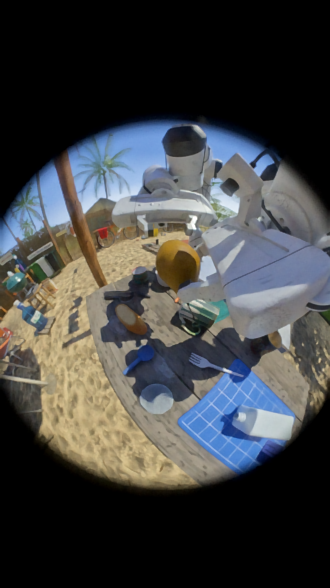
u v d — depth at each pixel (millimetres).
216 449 86
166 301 456
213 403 192
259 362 254
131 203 118
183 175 119
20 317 911
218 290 75
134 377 253
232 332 351
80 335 902
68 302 1249
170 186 124
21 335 678
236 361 272
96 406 466
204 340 337
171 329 368
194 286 88
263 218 61
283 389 154
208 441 109
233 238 76
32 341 687
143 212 123
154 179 106
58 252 1857
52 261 1652
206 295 86
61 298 1312
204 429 138
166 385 241
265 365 240
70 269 2128
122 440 303
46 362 588
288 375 181
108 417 425
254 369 242
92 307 429
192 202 132
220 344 323
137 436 347
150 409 175
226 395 202
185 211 130
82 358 740
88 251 467
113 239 2976
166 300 460
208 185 283
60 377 541
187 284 99
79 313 1107
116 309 374
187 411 185
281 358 239
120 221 130
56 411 295
